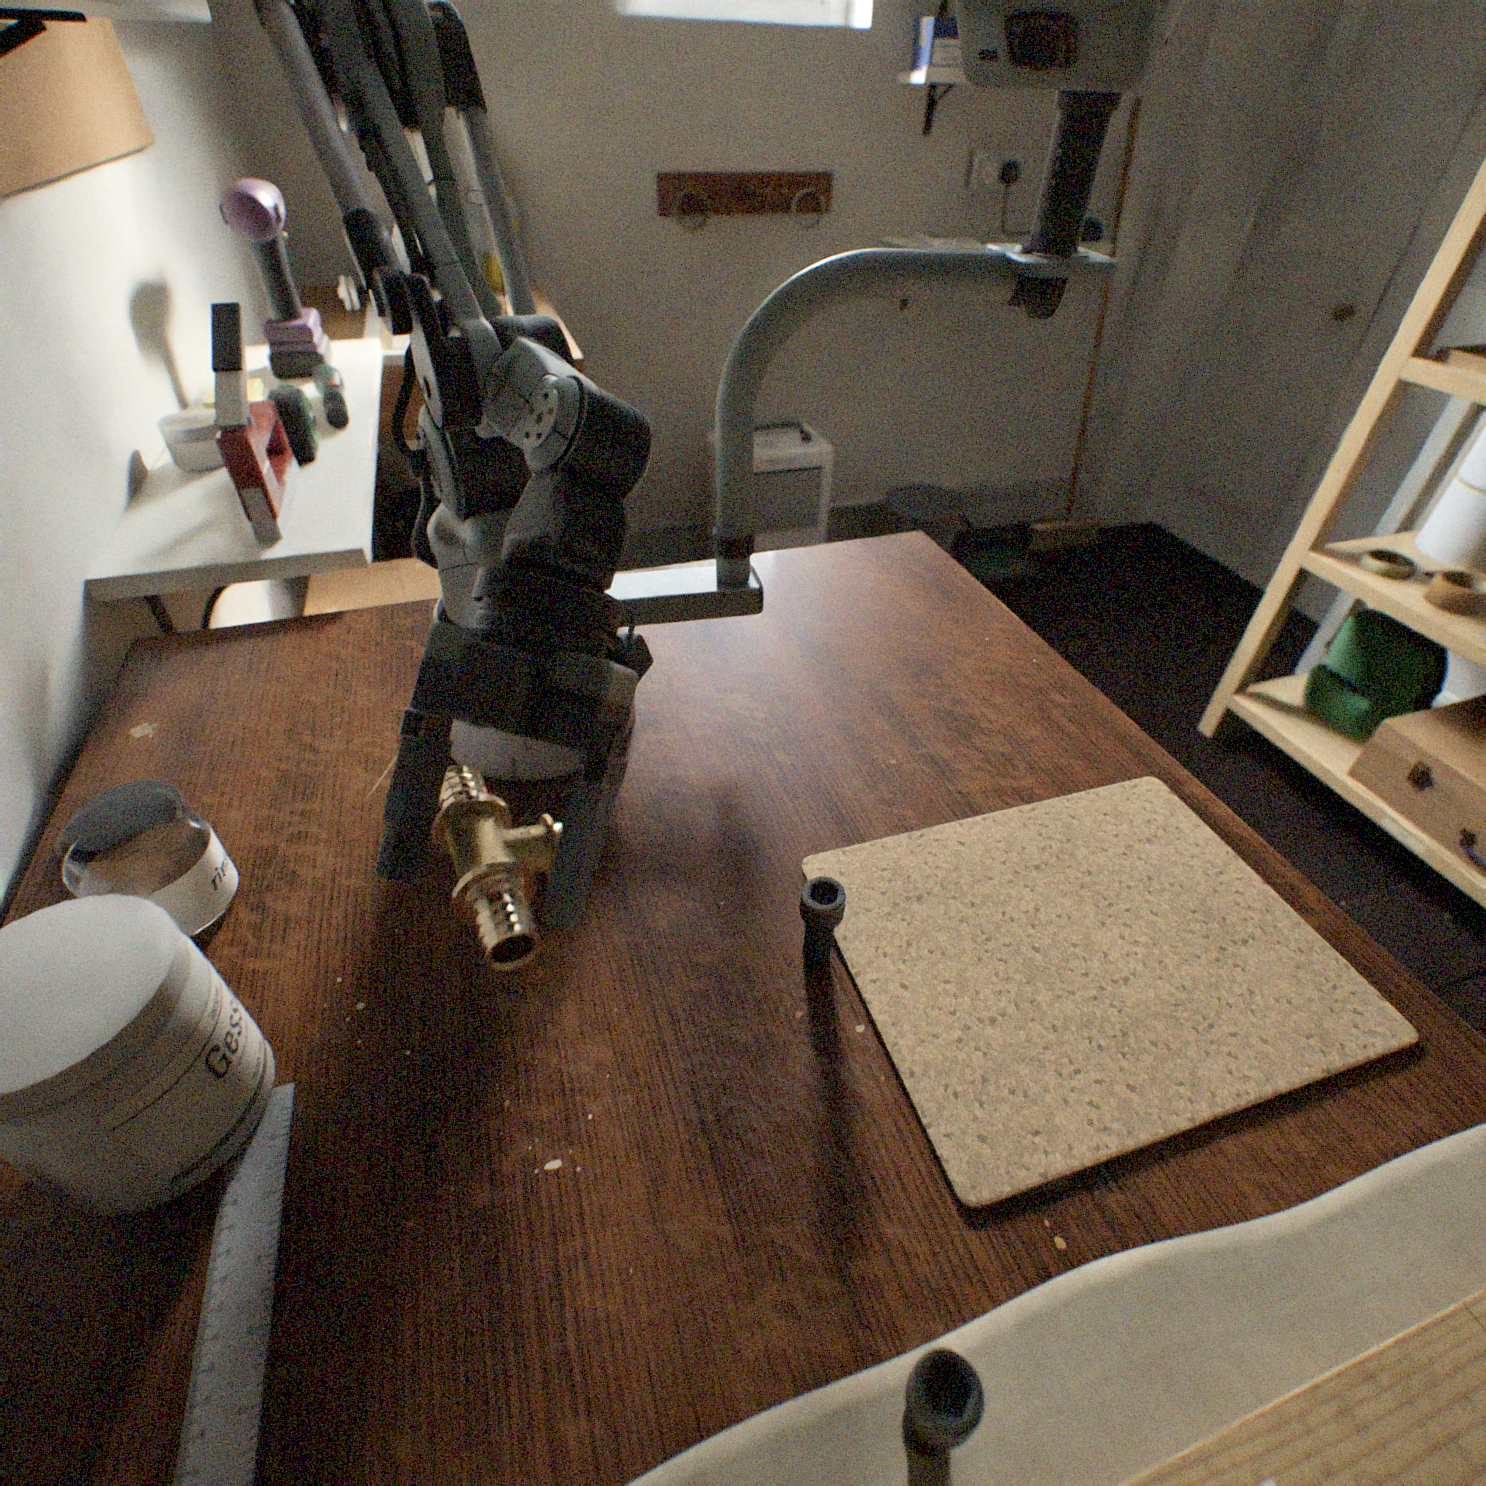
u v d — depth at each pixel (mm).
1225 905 478
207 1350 303
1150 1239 341
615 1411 293
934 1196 352
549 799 536
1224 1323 318
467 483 440
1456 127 1855
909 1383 261
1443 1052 412
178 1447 282
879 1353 309
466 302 370
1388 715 1736
